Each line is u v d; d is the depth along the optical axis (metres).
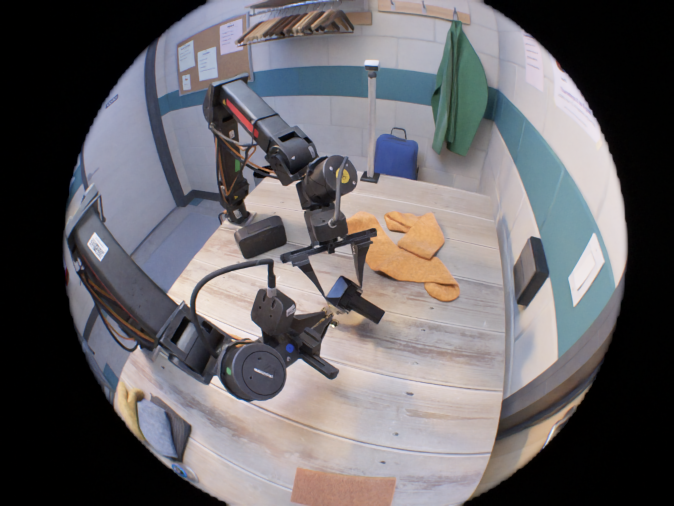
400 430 0.391
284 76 1.475
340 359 0.500
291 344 0.351
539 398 0.323
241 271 0.664
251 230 0.660
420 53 1.143
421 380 0.460
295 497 0.284
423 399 0.432
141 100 1.568
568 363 0.277
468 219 0.793
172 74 1.598
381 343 0.522
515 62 0.710
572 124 0.356
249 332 0.541
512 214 0.825
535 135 0.620
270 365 0.262
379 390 0.451
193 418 0.387
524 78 0.648
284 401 0.436
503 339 0.502
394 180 0.953
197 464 0.305
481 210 0.827
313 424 0.405
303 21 0.876
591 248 0.299
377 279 0.640
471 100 1.158
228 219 0.787
